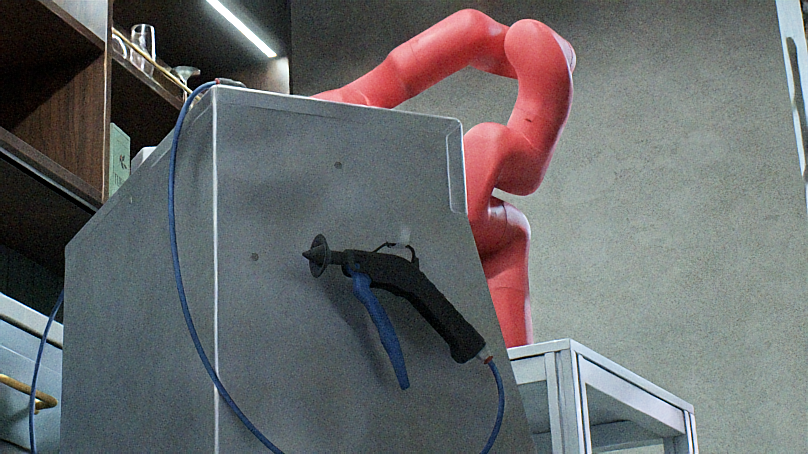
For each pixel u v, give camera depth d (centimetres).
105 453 179.1
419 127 171.1
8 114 364.5
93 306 190.1
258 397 155.0
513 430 161.7
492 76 446.0
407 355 161.2
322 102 168.7
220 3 420.3
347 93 324.7
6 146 322.4
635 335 407.2
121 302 181.5
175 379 163.5
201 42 439.7
